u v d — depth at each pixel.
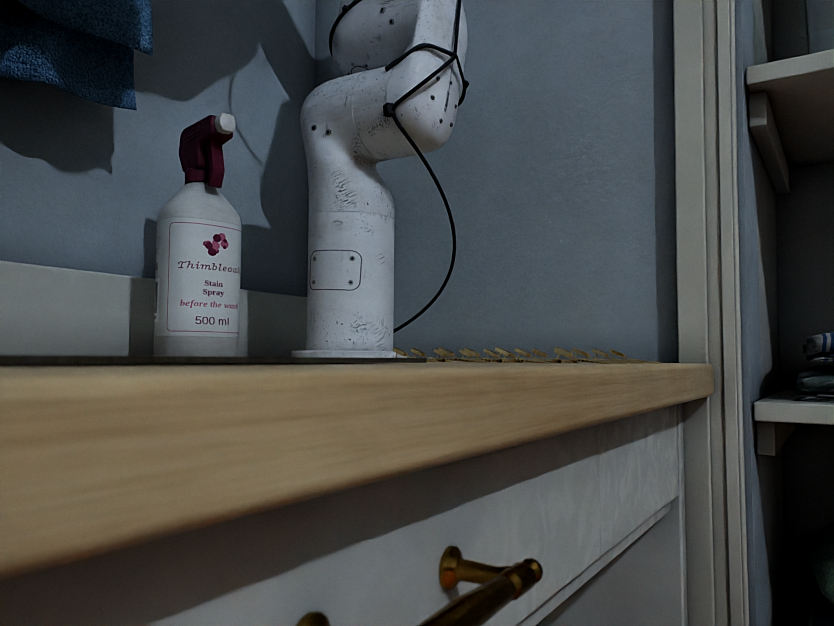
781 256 1.049
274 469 0.161
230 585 0.187
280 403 0.163
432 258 0.919
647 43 0.780
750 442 0.700
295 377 0.169
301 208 1.018
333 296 0.698
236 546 0.189
